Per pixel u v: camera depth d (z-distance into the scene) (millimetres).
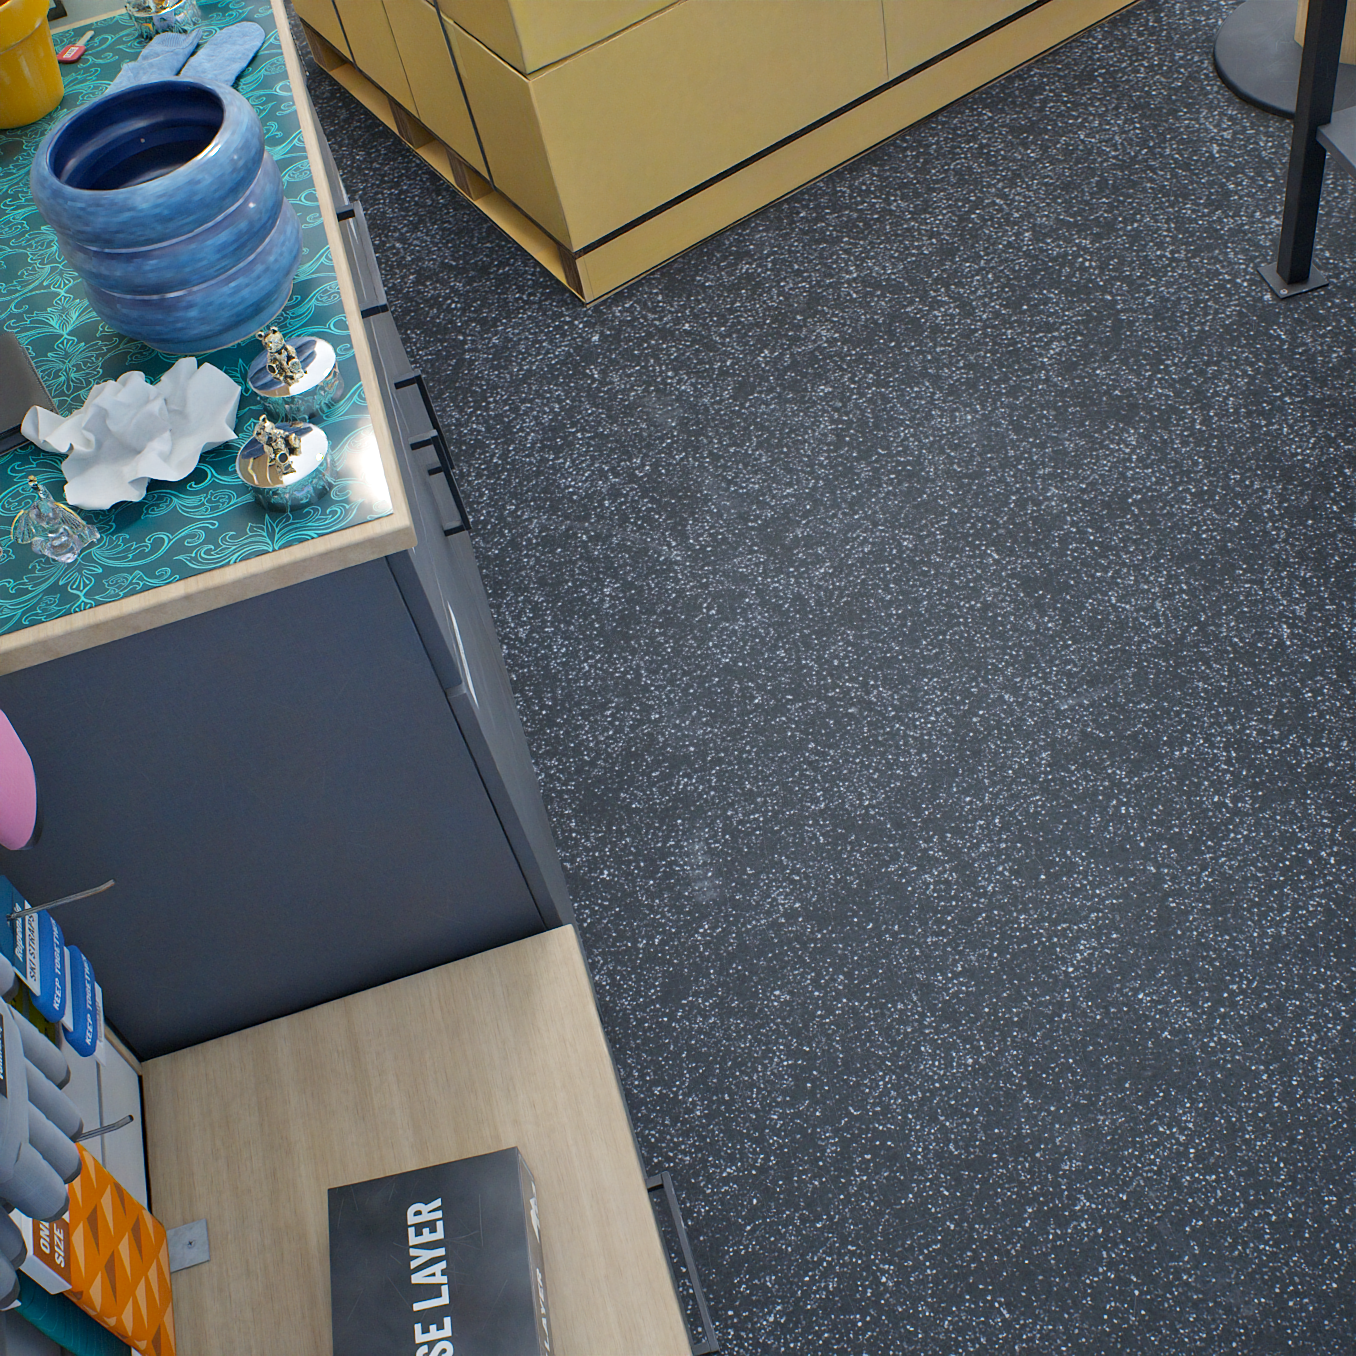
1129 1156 1801
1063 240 2721
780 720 2227
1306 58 2305
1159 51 2989
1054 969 1947
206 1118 1664
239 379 1456
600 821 2175
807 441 2536
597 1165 1569
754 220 2881
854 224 2831
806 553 2399
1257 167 2754
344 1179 1601
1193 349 2523
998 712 2179
